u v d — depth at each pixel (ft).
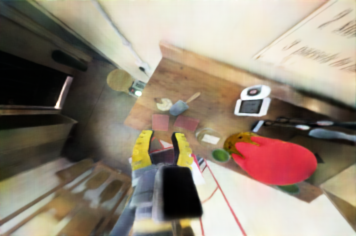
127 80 2.709
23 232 2.753
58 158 5.321
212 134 1.054
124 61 2.221
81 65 4.078
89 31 1.435
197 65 1.103
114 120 4.624
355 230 0.567
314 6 0.403
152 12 0.724
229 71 0.979
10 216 2.346
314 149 0.932
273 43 0.593
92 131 4.921
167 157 1.732
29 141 3.576
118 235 0.686
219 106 1.224
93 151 5.129
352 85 0.656
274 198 1.651
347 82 0.649
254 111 0.943
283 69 0.761
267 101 0.888
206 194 3.007
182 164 0.286
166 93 1.295
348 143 1.089
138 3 0.697
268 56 0.690
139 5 0.709
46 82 4.006
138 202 0.170
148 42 1.120
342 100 0.832
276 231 1.419
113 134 4.766
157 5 0.657
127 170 5.011
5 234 2.565
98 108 4.642
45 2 1.147
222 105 1.217
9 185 3.560
